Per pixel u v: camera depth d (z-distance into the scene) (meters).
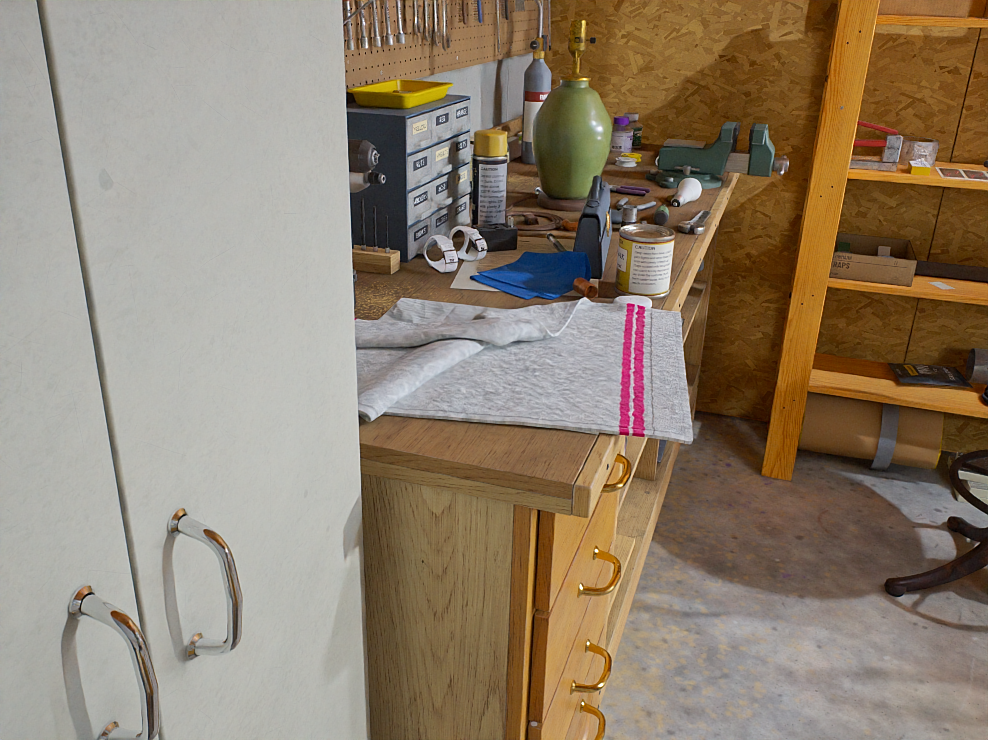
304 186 0.722
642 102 2.764
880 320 2.779
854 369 2.711
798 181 2.704
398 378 1.052
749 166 2.161
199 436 0.636
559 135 1.859
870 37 2.178
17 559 0.492
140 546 0.592
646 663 1.945
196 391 0.625
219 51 0.592
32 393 0.484
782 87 2.621
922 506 2.567
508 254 1.622
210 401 0.643
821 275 2.425
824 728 1.789
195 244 0.599
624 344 1.222
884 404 2.654
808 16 2.531
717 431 2.963
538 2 2.271
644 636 2.025
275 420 0.734
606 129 1.882
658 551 2.329
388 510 0.990
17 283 0.463
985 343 2.705
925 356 2.776
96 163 0.503
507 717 1.049
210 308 0.626
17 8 0.438
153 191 0.551
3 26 0.432
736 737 1.761
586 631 1.305
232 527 0.697
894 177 2.314
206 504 0.658
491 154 1.646
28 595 0.503
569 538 1.052
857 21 2.174
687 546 2.354
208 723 0.707
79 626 0.547
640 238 1.375
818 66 2.570
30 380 0.481
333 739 0.952
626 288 1.417
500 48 2.183
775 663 1.956
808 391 2.726
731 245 2.840
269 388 0.718
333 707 0.939
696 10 2.618
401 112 1.496
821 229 2.381
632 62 2.730
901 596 2.184
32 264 0.471
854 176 2.344
